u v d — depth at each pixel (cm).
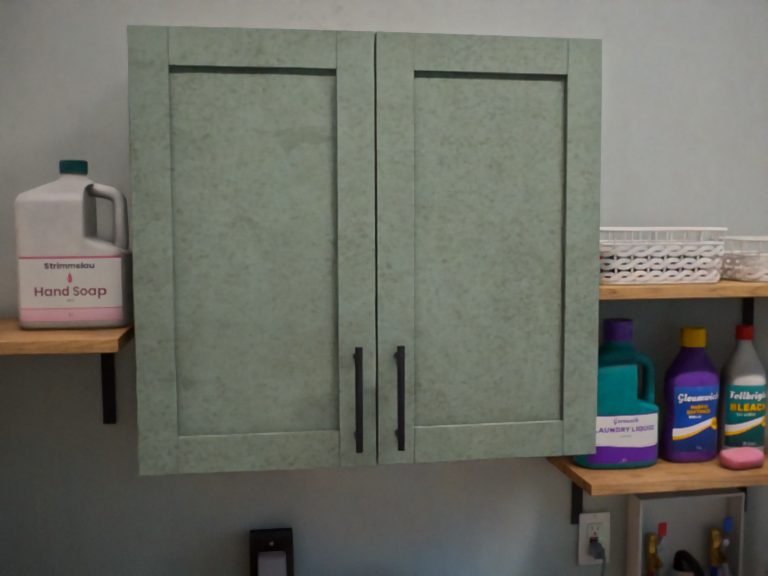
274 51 128.4
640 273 152.9
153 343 129.1
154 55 125.7
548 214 138.2
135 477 162.1
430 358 137.0
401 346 130.8
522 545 175.9
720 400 169.3
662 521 179.9
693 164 175.0
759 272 157.8
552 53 135.3
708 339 178.7
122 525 162.5
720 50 173.9
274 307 132.4
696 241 166.1
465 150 135.2
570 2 168.0
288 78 129.9
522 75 135.6
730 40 174.1
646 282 153.3
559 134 137.4
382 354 134.9
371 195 132.6
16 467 158.4
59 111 154.5
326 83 130.8
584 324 139.9
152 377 129.5
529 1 166.7
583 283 139.3
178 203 128.8
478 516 173.8
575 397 140.7
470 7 164.9
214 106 128.5
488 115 135.3
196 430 132.0
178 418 131.4
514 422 140.0
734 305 179.1
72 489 160.4
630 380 158.8
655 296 150.1
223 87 128.4
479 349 138.2
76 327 139.6
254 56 128.0
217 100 128.5
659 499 173.0
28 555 160.1
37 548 160.2
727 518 174.3
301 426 134.6
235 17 158.1
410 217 133.8
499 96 135.3
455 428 137.9
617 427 159.2
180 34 126.0
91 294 139.4
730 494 175.5
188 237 129.4
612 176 172.4
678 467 161.2
